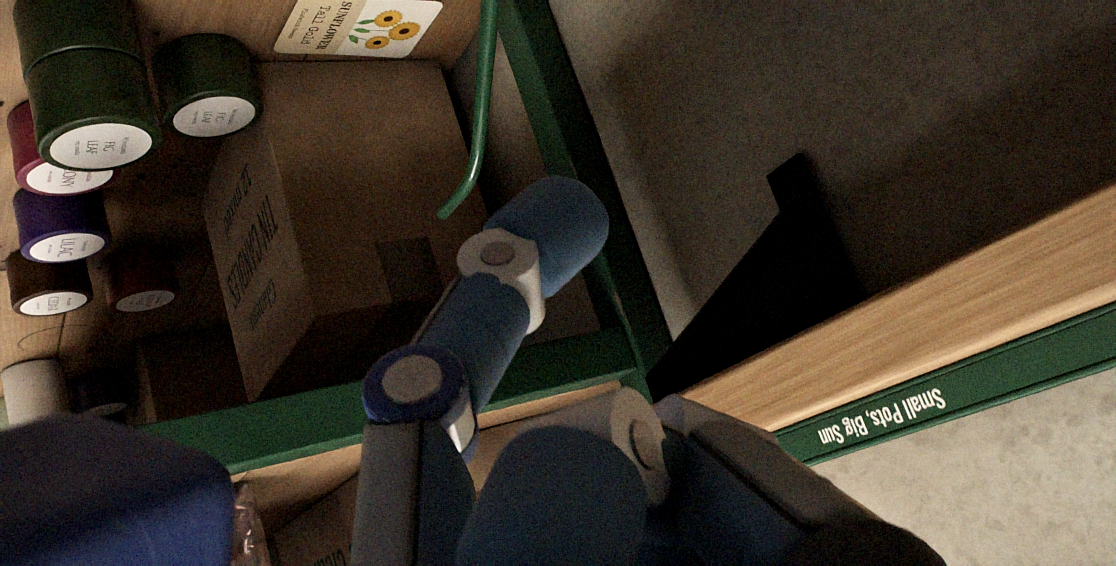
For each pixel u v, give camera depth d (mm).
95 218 809
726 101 582
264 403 497
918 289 252
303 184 713
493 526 104
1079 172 413
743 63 567
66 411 1194
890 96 486
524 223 185
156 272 975
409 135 777
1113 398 413
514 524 103
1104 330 251
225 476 64
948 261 245
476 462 640
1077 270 217
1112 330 249
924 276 251
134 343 1257
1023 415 448
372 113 768
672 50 617
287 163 714
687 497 127
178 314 1208
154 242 984
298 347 739
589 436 114
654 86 635
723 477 122
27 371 1178
